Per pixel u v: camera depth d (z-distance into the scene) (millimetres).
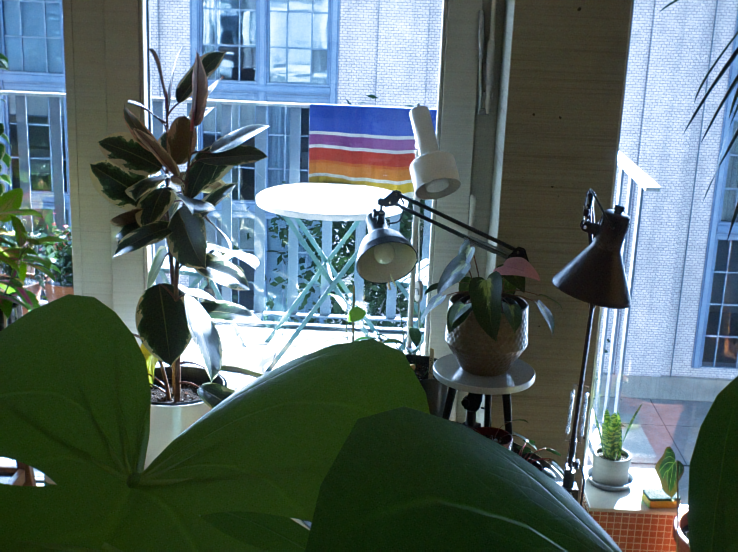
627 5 2632
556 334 2874
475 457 238
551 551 238
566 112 2710
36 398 340
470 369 2501
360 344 305
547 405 2932
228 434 301
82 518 308
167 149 2785
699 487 293
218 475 294
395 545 207
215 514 710
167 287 2788
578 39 2659
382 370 294
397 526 210
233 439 299
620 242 2183
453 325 2407
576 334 2872
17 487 322
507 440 2475
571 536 246
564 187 2763
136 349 341
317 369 303
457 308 2402
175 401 2869
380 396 287
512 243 2809
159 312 2749
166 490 301
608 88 2689
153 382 2857
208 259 2765
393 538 208
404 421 229
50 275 2824
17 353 356
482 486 234
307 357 311
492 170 3030
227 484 290
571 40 2660
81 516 308
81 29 2961
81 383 337
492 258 2909
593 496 3063
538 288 2841
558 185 2762
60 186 5142
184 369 3032
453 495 225
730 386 329
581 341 2877
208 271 2738
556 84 2691
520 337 2463
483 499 231
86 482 315
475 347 2444
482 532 225
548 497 249
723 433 313
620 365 3680
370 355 299
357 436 217
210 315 2770
